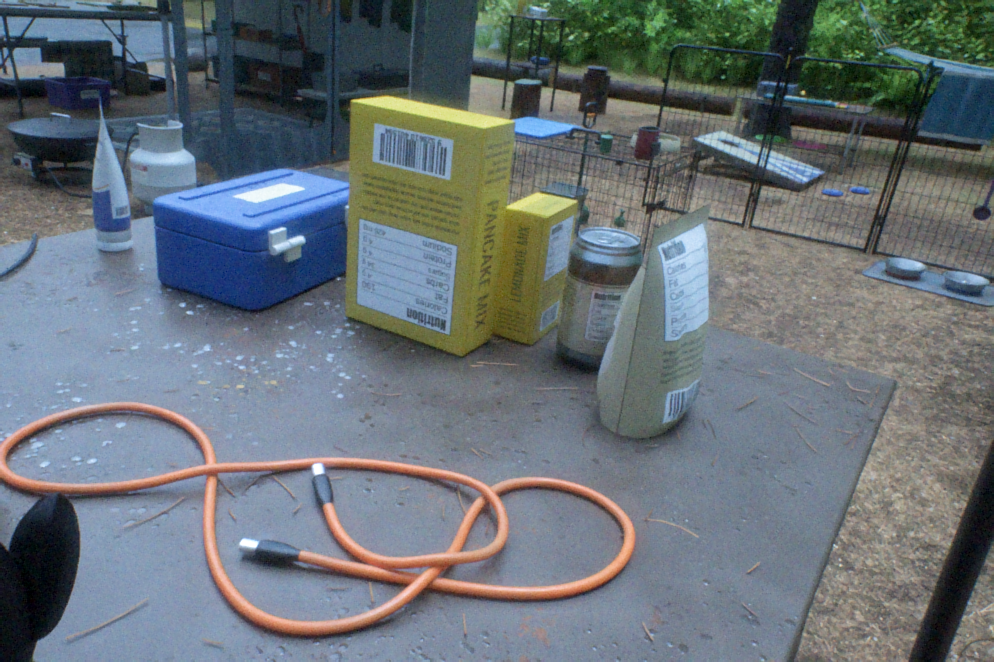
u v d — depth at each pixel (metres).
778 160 6.474
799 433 0.673
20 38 6.076
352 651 0.421
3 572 0.215
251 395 0.651
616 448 0.626
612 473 0.593
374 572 0.467
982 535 0.894
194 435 0.583
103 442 0.573
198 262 0.806
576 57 11.196
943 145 8.483
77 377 0.654
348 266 0.787
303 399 0.652
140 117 6.407
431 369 0.721
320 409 0.640
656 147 3.425
